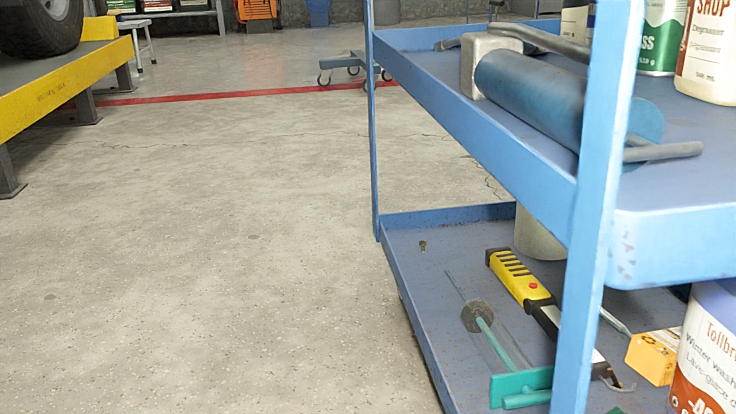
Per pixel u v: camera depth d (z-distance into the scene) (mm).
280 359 988
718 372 547
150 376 962
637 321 814
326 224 1478
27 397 928
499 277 923
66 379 965
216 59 4040
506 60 571
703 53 581
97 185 1815
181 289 1215
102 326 1102
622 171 420
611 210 269
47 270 1317
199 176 1851
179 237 1445
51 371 986
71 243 1441
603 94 259
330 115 2487
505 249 961
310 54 4064
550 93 469
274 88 3052
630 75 243
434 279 942
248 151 2070
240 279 1242
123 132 2379
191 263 1318
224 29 5189
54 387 948
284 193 1685
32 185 1841
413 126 2274
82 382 956
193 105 2774
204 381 945
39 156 2124
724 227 277
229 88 3103
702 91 588
